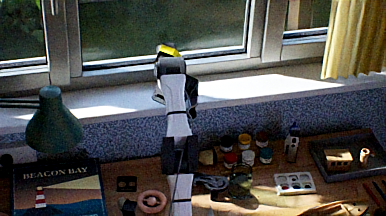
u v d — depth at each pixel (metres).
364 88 2.462
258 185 2.394
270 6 2.318
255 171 2.443
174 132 1.943
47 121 1.861
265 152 2.440
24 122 2.239
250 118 2.504
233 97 2.366
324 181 2.418
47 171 2.325
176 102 1.982
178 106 1.977
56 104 1.851
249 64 2.465
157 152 2.501
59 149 1.878
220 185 2.305
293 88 2.413
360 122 2.636
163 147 1.927
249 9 2.369
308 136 2.587
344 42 2.315
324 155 2.510
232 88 2.402
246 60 2.452
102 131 2.391
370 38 2.354
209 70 2.442
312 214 2.216
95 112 2.286
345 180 2.424
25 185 2.275
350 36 2.330
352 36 2.319
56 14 2.108
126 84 2.400
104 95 2.353
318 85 2.429
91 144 2.412
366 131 2.618
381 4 2.263
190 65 2.412
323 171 2.417
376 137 2.596
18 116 2.260
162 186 2.376
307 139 2.574
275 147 2.537
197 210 2.301
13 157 2.335
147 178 2.402
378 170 2.431
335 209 2.232
